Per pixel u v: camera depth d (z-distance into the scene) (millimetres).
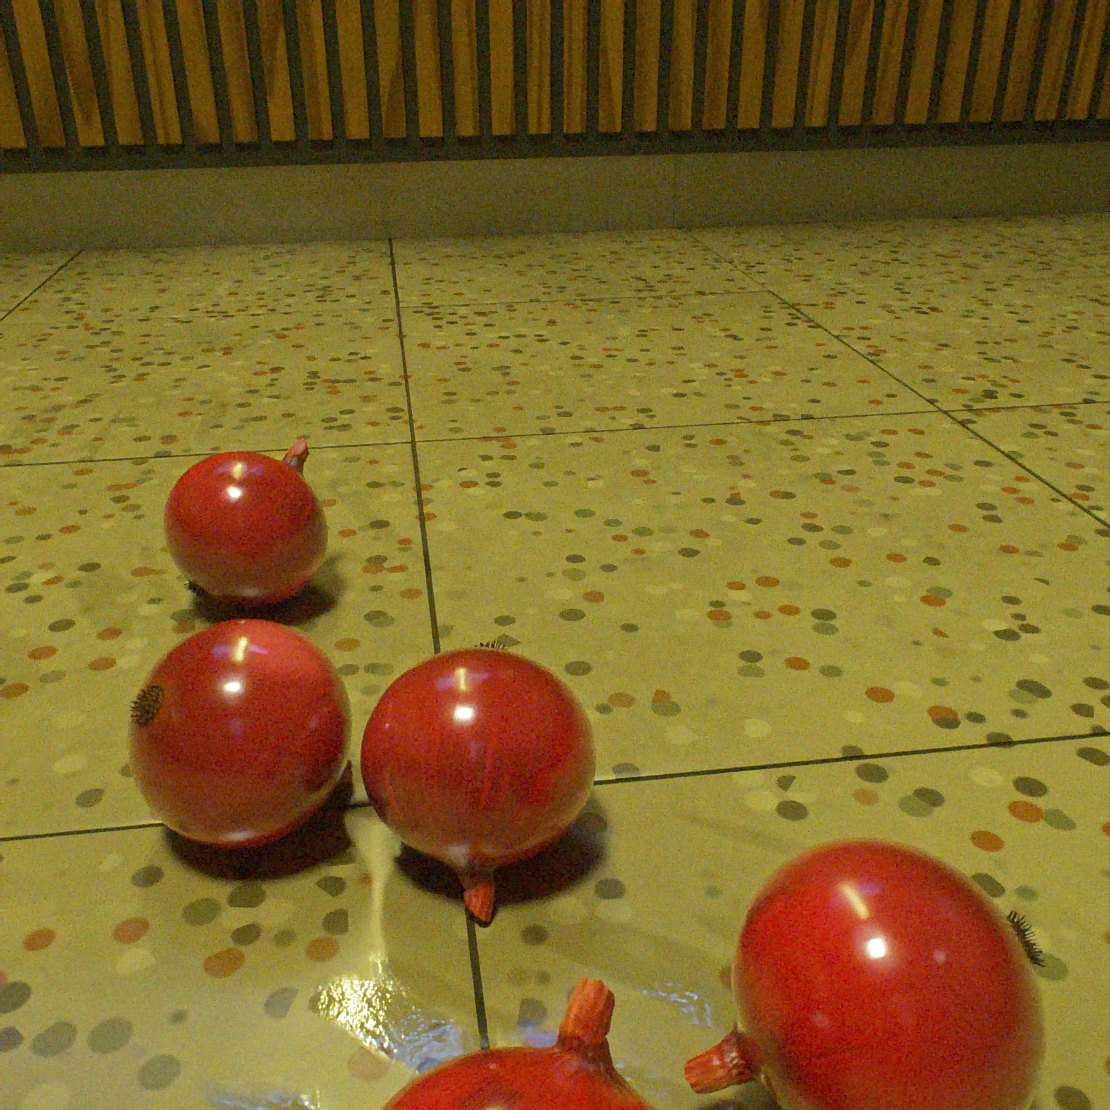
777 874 294
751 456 750
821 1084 258
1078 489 693
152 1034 332
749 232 1484
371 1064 322
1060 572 593
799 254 1351
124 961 358
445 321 1083
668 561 610
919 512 665
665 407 843
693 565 606
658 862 397
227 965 356
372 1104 310
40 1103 312
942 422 806
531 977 350
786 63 1404
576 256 1356
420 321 1084
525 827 358
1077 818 415
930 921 262
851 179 1520
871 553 616
